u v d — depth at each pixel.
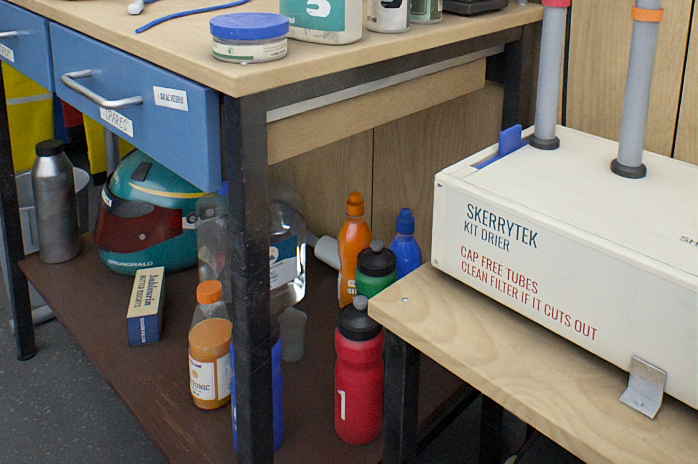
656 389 0.540
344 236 1.128
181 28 0.712
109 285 1.219
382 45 0.667
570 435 0.513
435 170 1.153
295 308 1.166
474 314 0.654
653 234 0.578
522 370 0.578
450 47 0.793
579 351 0.605
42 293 1.191
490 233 0.648
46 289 1.202
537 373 0.575
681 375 0.526
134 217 1.190
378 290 0.988
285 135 0.661
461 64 0.885
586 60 0.910
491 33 0.859
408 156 1.197
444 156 1.132
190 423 0.908
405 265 1.065
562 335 0.605
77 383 1.277
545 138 0.769
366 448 0.875
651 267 0.531
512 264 0.634
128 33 0.680
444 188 0.684
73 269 1.267
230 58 0.573
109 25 0.717
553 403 0.541
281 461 0.851
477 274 0.669
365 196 1.304
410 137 1.186
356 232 1.124
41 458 1.108
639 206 0.630
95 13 0.784
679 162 0.740
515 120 0.953
